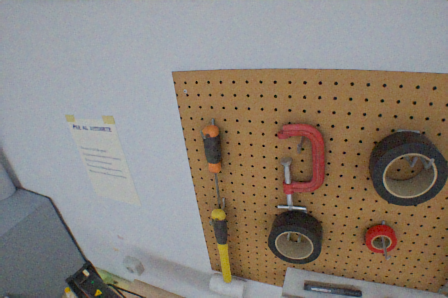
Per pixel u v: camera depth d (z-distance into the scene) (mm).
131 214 844
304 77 412
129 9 487
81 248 1202
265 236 625
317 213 533
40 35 612
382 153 372
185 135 562
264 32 420
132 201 800
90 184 856
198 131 544
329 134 442
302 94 427
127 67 558
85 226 1046
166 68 524
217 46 462
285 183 502
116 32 524
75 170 852
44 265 1003
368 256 539
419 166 404
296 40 408
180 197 703
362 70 372
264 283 726
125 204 828
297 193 528
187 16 453
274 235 531
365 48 373
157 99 571
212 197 625
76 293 642
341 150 447
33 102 765
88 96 650
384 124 397
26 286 924
